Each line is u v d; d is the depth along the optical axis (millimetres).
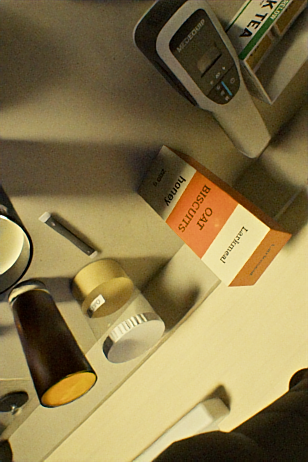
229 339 468
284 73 371
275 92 372
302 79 463
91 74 293
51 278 424
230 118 344
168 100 359
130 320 378
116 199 406
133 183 405
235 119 348
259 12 314
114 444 512
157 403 496
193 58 276
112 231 435
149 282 559
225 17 330
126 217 434
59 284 439
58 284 438
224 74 305
